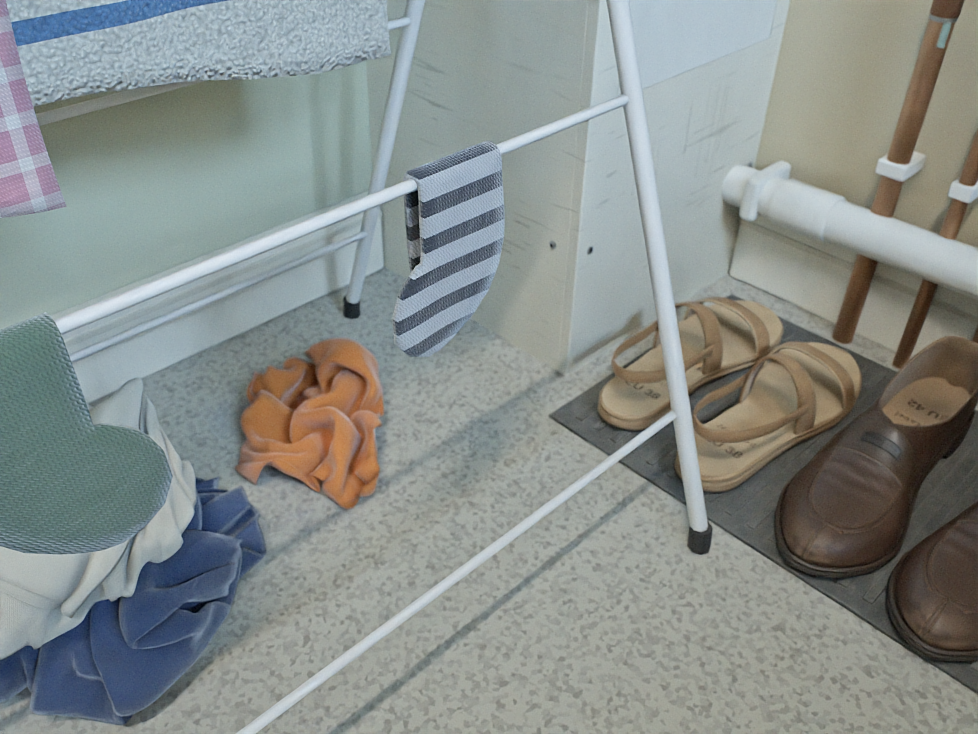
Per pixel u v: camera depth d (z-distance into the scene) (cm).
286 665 65.3
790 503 74.3
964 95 82.2
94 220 81.0
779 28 91.0
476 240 53.9
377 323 99.1
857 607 69.7
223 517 69.8
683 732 61.7
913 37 83.3
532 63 77.6
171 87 60.4
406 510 77.4
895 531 72.4
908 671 65.8
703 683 64.7
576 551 74.1
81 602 57.8
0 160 40.3
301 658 65.7
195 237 89.2
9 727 61.1
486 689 64.0
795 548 71.1
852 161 92.5
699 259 101.5
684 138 87.7
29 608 55.4
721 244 103.8
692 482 71.2
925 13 81.7
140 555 59.2
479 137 86.4
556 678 64.8
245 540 70.7
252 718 62.0
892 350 96.9
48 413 38.9
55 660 59.2
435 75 87.2
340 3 58.8
